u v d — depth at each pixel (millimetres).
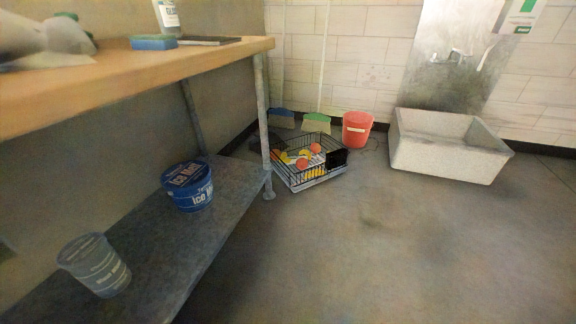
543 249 1040
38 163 670
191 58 484
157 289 680
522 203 1296
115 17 797
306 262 983
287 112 2029
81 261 551
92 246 589
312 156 1568
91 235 618
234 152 1756
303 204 1282
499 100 1641
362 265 972
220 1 1309
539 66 1464
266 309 825
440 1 1440
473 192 1375
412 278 925
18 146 623
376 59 1755
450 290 885
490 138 1473
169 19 746
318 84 2018
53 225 734
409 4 1505
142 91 390
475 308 830
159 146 1086
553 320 796
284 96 2195
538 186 1426
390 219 1192
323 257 1004
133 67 372
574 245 1058
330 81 1968
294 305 837
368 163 1637
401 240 1081
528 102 1590
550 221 1183
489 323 789
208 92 1358
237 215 932
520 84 1549
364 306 835
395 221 1180
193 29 1154
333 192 1370
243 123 1849
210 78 1352
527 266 969
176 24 773
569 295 867
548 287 894
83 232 826
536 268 962
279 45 1937
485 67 1554
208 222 900
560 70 1441
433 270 954
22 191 647
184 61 467
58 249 760
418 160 1488
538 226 1154
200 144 1262
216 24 1314
